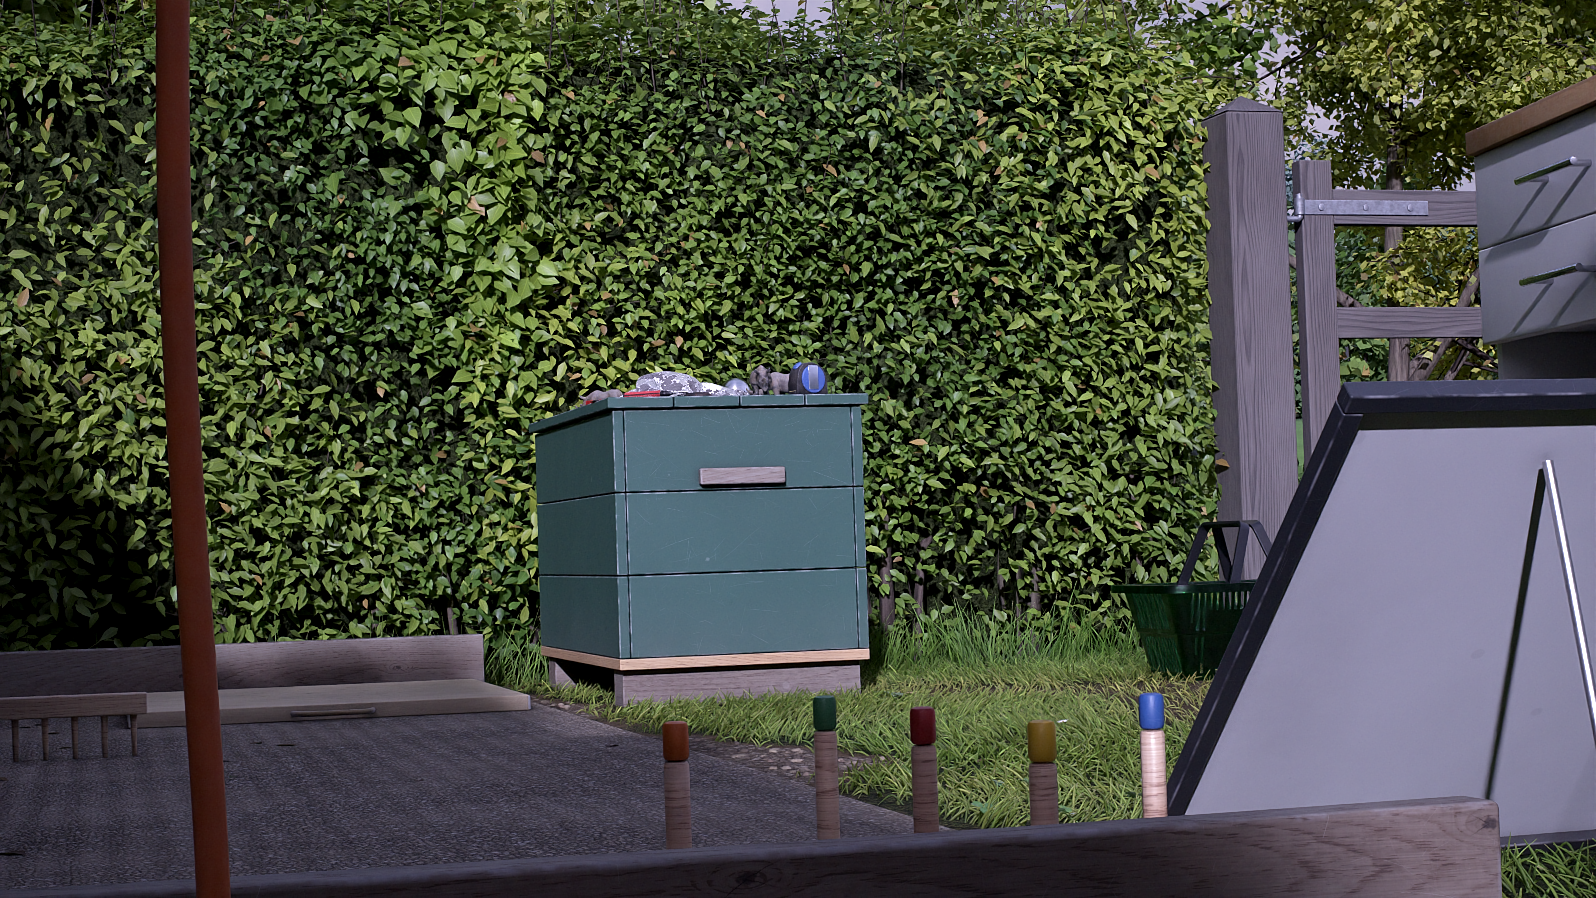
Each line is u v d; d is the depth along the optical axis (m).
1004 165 5.849
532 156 5.655
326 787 3.095
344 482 5.517
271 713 4.403
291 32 5.583
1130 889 1.375
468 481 5.645
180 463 0.772
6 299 5.376
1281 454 5.945
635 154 5.842
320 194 5.481
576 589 4.929
